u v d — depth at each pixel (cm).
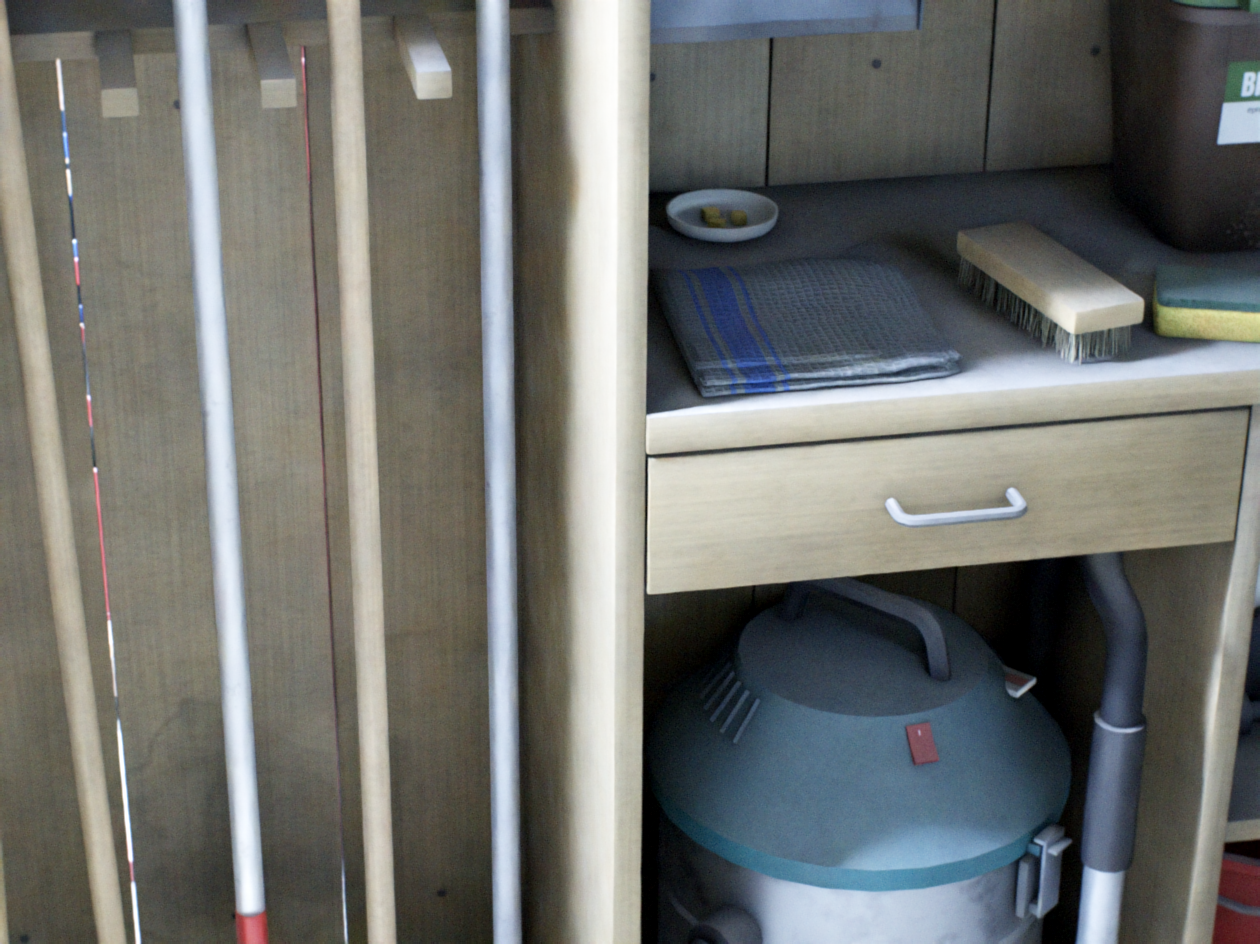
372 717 213.6
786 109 224.5
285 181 218.7
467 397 230.5
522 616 241.1
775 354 193.3
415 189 221.2
